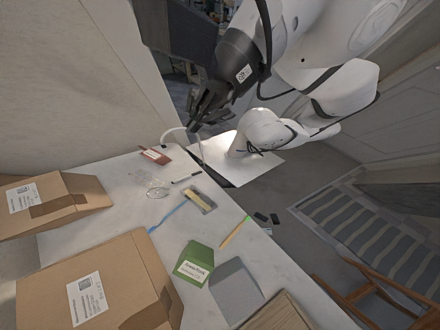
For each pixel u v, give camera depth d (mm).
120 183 371
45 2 125
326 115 310
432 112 828
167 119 353
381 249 903
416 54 656
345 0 91
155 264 255
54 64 168
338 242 914
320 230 953
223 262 283
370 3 93
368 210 1061
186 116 1634
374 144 1191
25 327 180
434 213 856
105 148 380
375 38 114
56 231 294
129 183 373
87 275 215
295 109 805
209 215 338
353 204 1084
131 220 318
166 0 62
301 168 1280
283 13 91
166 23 70
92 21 147
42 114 221
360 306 730
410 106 883
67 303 196
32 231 234
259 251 300
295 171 1253
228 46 109
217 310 241
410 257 887
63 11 133
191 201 323
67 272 215
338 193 1134
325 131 344
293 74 210
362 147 1275
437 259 888
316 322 241
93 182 346
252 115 250
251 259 290
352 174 1282
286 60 163
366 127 1146
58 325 183
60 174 278
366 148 1255
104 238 293
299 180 1195
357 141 1270
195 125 197
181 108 1727
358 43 115
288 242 892
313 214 1009
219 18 1235
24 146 266
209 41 87
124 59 186
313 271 808
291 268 285
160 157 355
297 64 159
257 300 221
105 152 399
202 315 236
